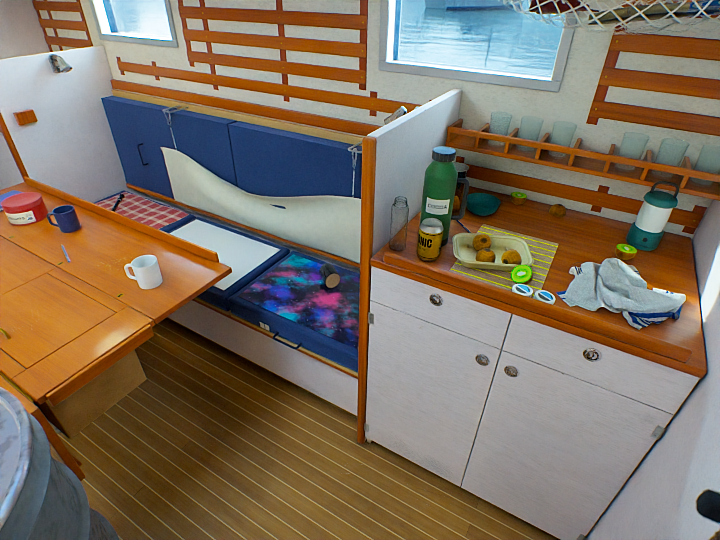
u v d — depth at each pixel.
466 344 1.210
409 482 1.650
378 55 1.599
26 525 0.768
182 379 2.058
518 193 1.530
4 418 0.902
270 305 1.801
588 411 1.105
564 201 1.511
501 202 1.546
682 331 0.990
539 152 1.351
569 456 1.217
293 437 1.807
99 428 1.828
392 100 1.657
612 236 1.352
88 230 1.771
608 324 0.958
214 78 2.070
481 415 1.325
